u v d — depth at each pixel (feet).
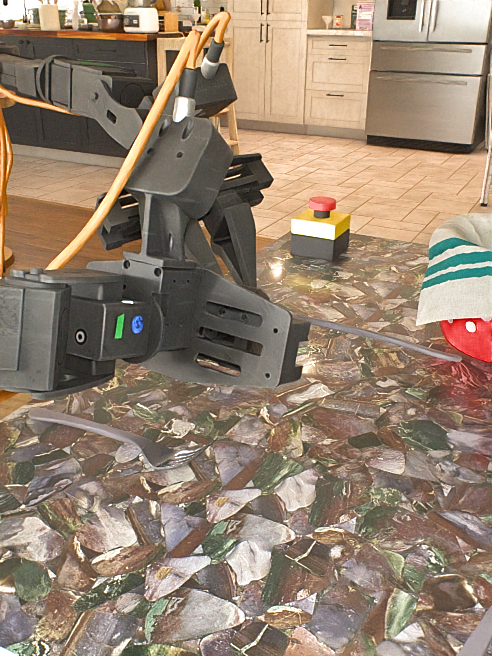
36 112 16.710
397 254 3.344
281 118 20.987
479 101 18.019
